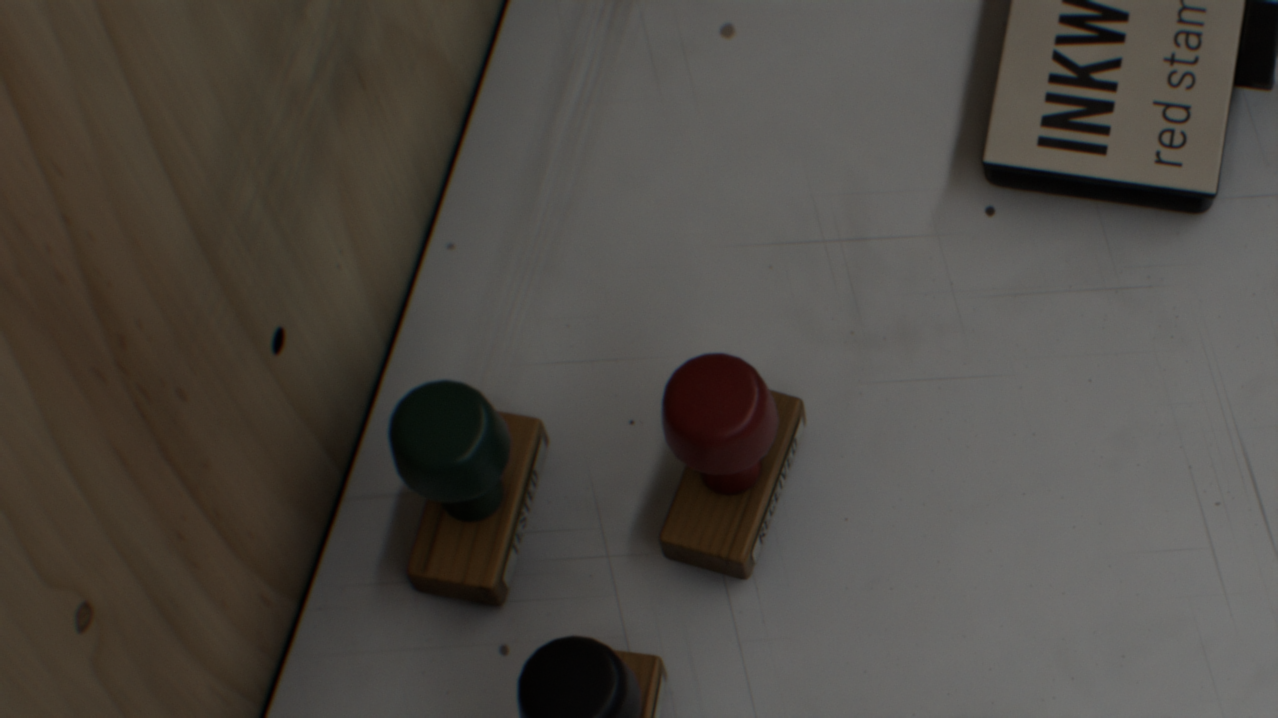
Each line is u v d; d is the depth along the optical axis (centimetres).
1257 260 86.3
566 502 83.0
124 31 62.8
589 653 74.0
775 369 84.7
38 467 63.0
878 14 89.1
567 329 85.0
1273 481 83.7
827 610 82.0
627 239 86.1
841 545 82.7
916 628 81.8
